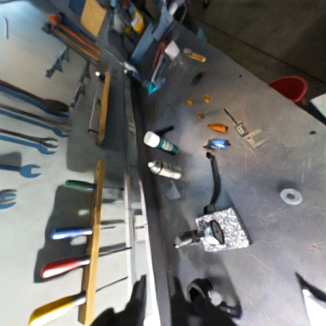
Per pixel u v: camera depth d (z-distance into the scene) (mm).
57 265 311
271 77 1265
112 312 93
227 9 1994
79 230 378
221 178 494
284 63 1215
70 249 379
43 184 416
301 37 1173
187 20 1830
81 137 613
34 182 402
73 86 762
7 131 392
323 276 278
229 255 409
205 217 459
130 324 78
